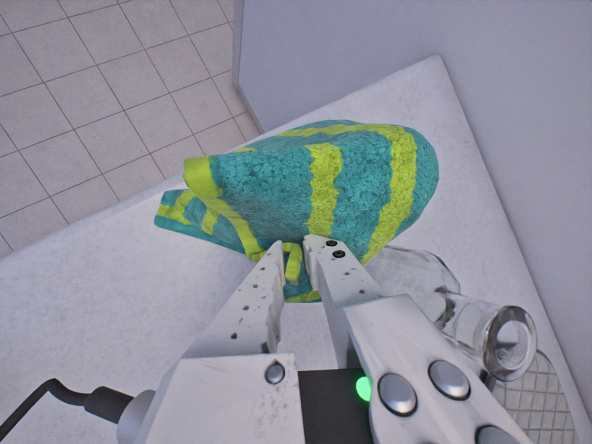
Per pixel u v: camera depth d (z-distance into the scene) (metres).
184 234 0.209
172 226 0.206
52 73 0.910
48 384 0.067
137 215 0.203
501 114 0.271
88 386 0.193
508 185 0.302
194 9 1.047
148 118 0.997
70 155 0.924
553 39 0.210
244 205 0.095
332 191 0.088
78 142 0.931
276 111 0.824
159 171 1.007
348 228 0.102
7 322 0.179
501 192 0.313
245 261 0.227
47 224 0.903
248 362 0.051
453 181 0.295
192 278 0.214
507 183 0.302
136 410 0.055
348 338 0.057
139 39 0.989
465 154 0.301
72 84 0.926
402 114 0.276
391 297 0.058
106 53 0.957
